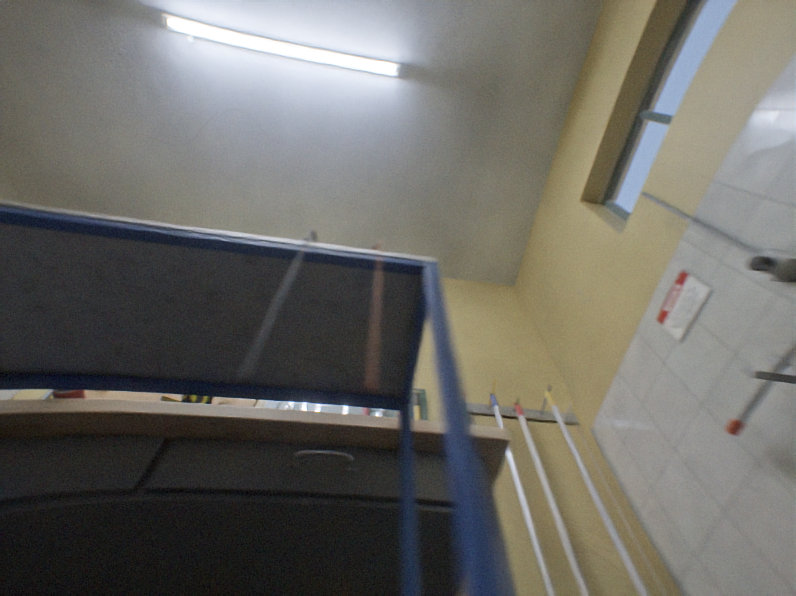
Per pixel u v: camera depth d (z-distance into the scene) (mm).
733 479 1335
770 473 1246
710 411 1412
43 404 951
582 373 2169
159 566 961
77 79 2588
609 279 2024
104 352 897
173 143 2737
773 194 1309
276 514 911
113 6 2442
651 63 2114
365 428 997
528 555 1502
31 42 2528
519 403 2140
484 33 2506
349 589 1039
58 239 785
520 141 2785
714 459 1391
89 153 2762
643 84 2152
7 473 893
